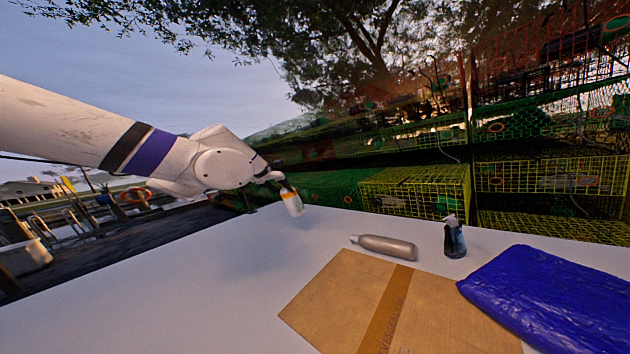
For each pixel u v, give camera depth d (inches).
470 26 288.12
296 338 13.31
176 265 26.93
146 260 30.22
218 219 135.86
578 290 11.47
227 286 20.35
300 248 26.07
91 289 24.17
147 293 21.40
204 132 15.54
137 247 105.11
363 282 17.54
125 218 175.74
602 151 38.60
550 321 10.24
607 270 14.76
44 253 101.03
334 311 14.90
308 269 21.04
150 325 16.64
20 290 76.97
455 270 17.34
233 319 15.84
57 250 123.64
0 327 19.62
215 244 32.17
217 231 38.65
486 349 10.75
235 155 11.70
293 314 15.24
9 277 75.50
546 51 35.97
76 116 7.09
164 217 171.87
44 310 21.33
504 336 11.26
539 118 40.71
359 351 11.71
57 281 79.65
